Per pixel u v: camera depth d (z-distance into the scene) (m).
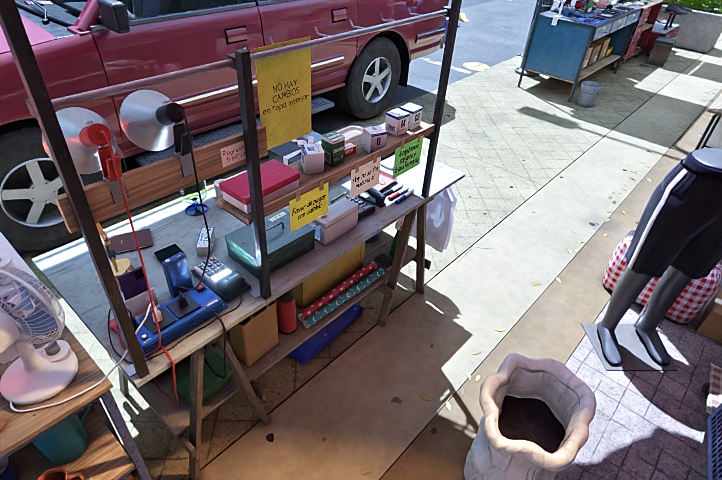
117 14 2.244
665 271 2.207
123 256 1.596
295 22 3.272
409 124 1.803
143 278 1.347
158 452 1.837
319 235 1.730
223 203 1.350
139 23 2.547
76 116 0.952
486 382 1.525
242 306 1.442
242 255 1.542
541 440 1.561
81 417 1.401
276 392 2.076
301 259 1.632
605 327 2.358
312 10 3.345
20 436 1.043
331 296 2.139
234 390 1.768
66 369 1.162
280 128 1.276
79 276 1.509
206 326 1.372
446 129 4.380
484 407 1.473
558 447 1.562
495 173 3.759
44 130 0.797
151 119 1.023
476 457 1.592
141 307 1.379
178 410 1.691
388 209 1.906
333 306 2.093
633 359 2.320
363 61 4.003
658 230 1.930
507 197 3.478
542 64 5.133
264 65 1.144
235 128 3.308
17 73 2.214
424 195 1.987
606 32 4.856
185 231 1.723
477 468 1.588
